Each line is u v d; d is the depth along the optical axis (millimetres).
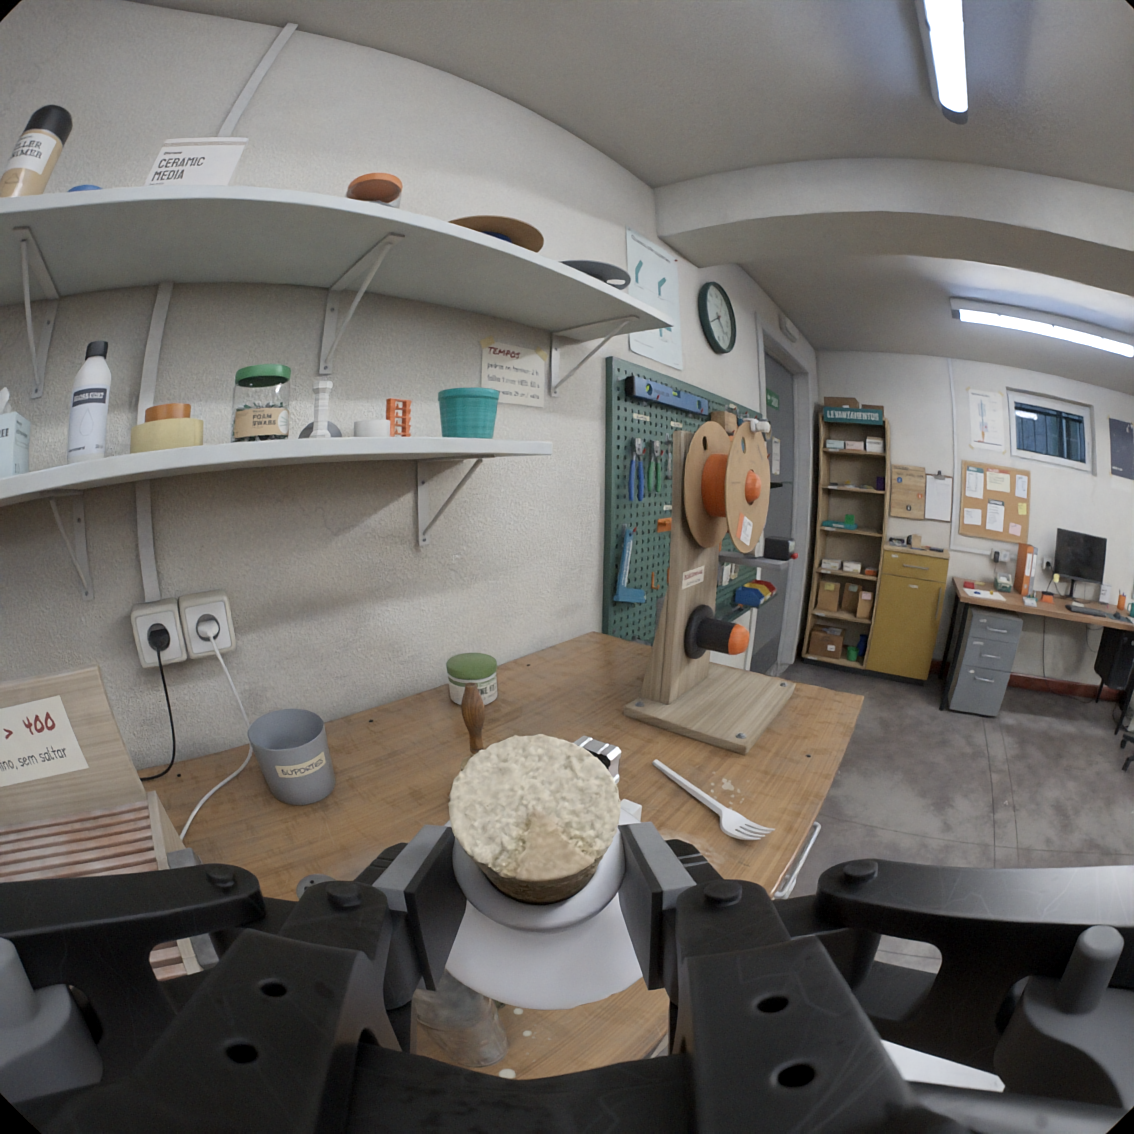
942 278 1253
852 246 1021
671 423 1352
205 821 357
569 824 59
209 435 492
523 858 54
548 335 966
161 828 205
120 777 207
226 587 544
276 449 405
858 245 1001
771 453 2495
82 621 343
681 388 1380
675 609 714
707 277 1517
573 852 55
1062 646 1787
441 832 79
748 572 2005
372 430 528
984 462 2202
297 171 454
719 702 744
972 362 2104
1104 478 1405
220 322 460
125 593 407
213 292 433
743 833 437
